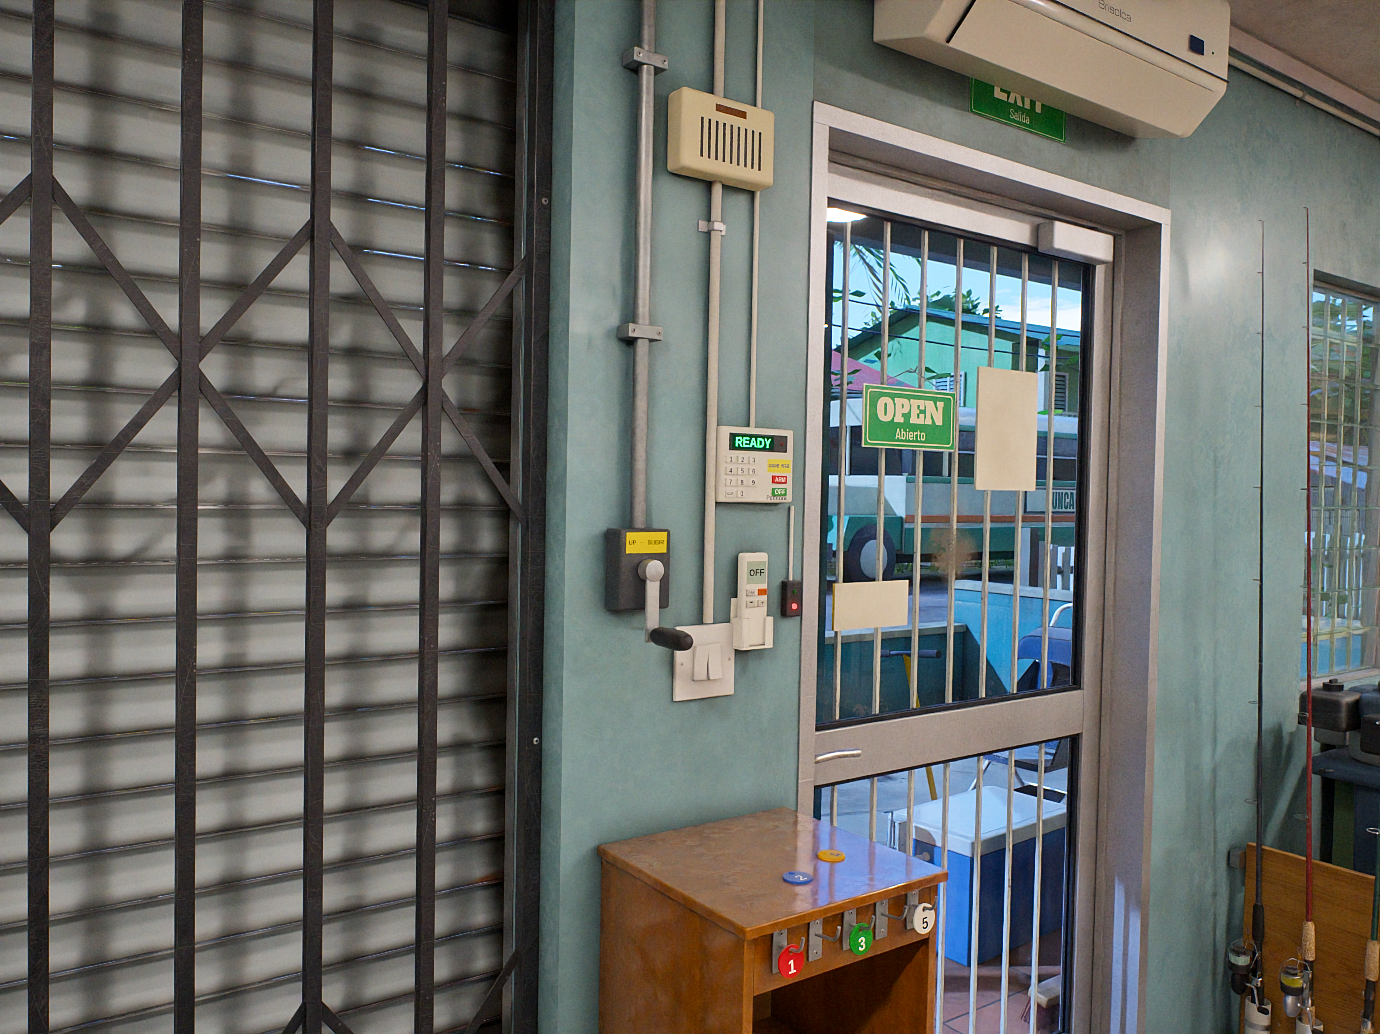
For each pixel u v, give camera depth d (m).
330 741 1.558
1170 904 2.506
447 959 1.677
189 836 1.308
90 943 1.383
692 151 1.584
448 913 1.675
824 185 1.794
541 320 1.565
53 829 1.356
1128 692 2.453
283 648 1.513
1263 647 2.726
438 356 1.476
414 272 1.608
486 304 1.531
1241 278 2.605
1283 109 2.703
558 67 1.552
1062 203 2.244
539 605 1.578
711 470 1.657
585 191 1.532
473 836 1.677
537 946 1.593
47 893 1.221
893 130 1.885
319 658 1.394
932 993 1.498
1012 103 2.076
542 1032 1.587
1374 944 2.353
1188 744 2.529
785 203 1.750
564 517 1.534
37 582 1.206
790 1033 1.716
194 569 1.302
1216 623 2.586
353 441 1.562
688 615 1.662
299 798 1.534
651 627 1.541
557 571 1.550
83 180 1.353
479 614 1.688
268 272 1.355
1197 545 2.524
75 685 1.354
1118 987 2.471
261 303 1.480
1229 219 2.564
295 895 1.536
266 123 1.467
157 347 1.404
